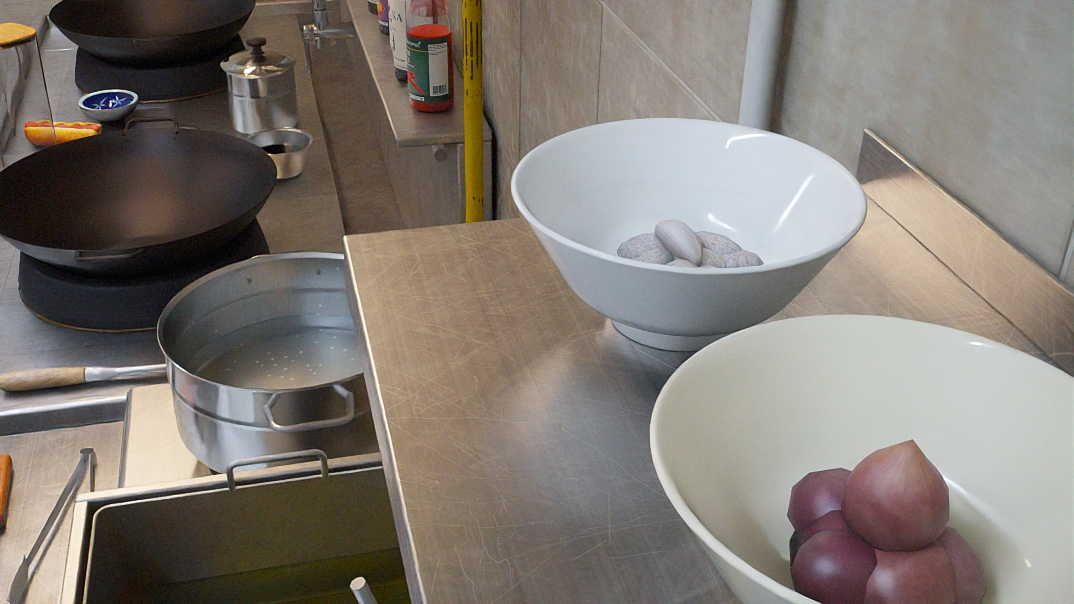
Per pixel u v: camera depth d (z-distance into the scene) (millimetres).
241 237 1854
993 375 345
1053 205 440
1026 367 339
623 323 428
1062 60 426
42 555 1302
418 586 339
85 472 1427
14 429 1519
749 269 383
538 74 1225
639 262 385
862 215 418
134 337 1728
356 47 2769
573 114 1105
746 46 699
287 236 2012
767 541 333
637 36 900
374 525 1061
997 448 341
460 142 1468
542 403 415
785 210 472
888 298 483
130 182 1992
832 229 439
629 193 492
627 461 388
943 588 301
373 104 2509
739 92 717
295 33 2969
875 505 300
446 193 1608
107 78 2529
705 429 333
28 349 1696
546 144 470
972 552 312
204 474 1301
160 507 993
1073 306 429
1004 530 332
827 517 320
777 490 348
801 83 634
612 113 982
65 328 1746
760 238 478
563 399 418
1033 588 312
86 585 900
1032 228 454
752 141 486
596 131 487
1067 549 311
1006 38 457
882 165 551
